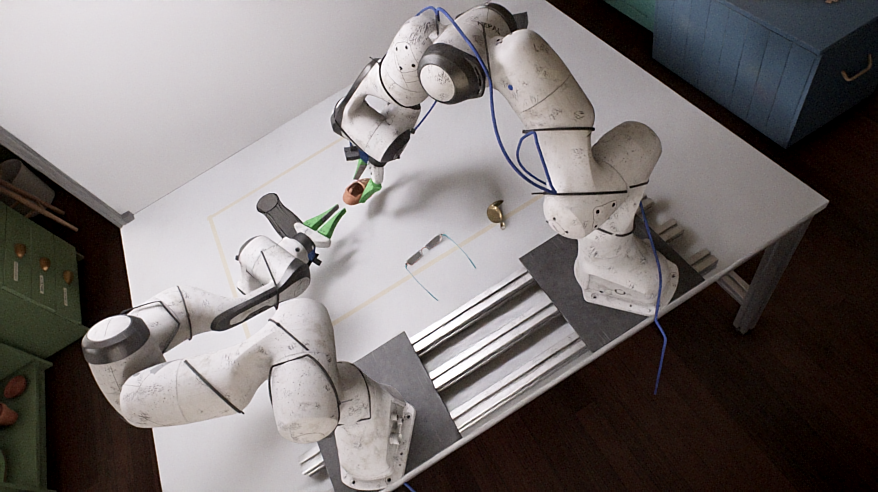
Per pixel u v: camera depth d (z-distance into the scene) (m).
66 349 2.691
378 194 1.605
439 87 0.865
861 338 1.730
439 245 1.445
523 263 1.291
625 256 1.090
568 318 1.186
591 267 1.128
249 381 0.891
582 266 1.153
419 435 1.141
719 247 1.224
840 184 2.021
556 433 1.837
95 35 1.453
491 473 1.827
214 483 1.264
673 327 1.915
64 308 2.593
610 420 1.811
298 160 1.788
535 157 1.512
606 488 1.708
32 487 2.177
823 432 1.626
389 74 1.002
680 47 2.392
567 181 0.890
